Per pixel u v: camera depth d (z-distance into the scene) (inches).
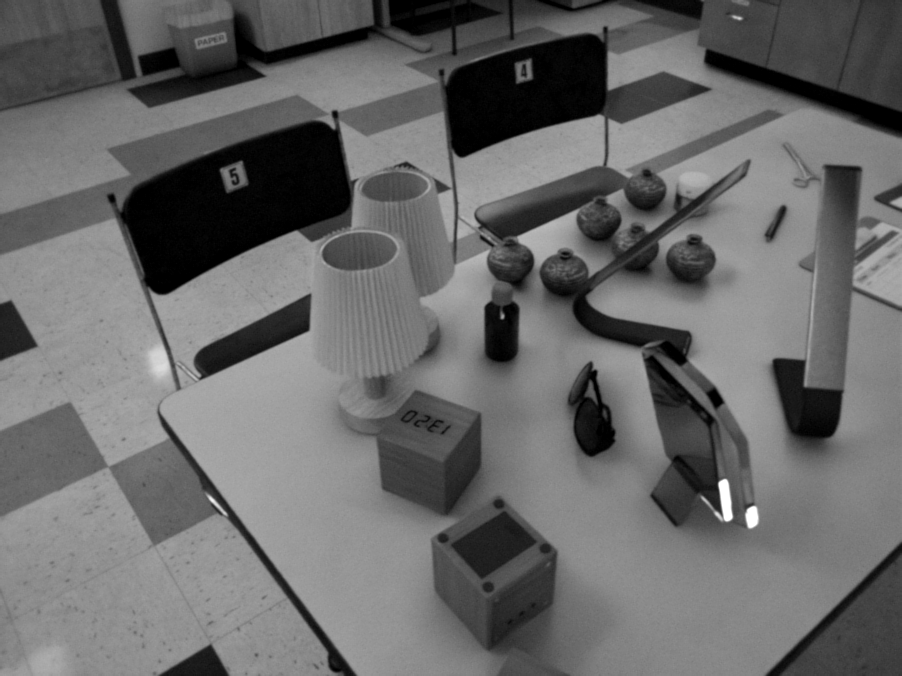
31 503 76.70
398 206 40.19
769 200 59.18
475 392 43.77
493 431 41.44
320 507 37.84
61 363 92.83
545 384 44.14
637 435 40.98
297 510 37.73
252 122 144.06
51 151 136.72
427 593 34.09
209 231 64.49
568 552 35.54
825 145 65.94
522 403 43.01
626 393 43.43
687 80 154.48
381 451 36.88
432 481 36.26
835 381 38.41
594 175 87.53
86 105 151.92
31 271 108.00
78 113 149.06
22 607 67.90
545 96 83.56
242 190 65.53
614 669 31.26
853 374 44.18
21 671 63.41
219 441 41.35
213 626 66.08
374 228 38.38
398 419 37.19
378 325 36.67
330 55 169.81
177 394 44.22
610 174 87.66
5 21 144.17
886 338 46.52
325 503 38.02
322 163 69.04
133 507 76.02
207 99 152.79
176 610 67.32
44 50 150.07
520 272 50.38
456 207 81.78
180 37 155.71
